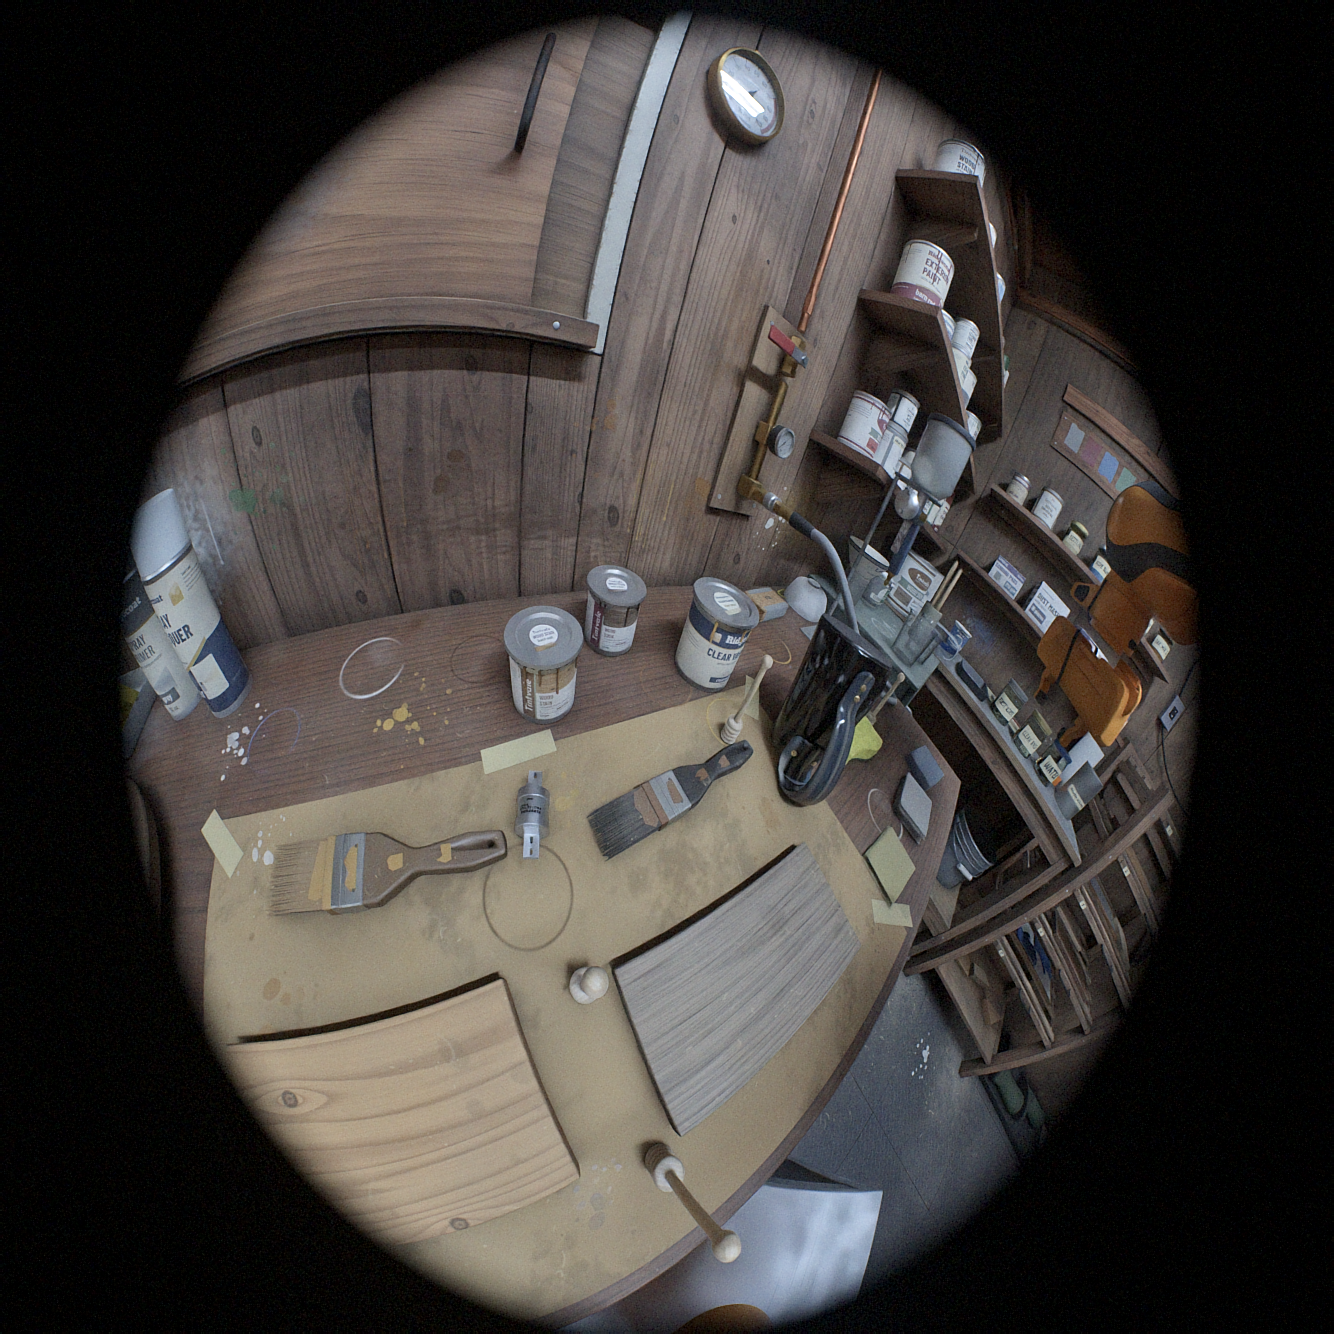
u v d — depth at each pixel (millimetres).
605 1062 143
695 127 131
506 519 359
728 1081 136
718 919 213
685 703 384
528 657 253
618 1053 148
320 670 236
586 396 316
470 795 233
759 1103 136
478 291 180
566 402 309
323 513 214
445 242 134
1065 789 499
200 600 98
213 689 125
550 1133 96
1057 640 246
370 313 130
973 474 698
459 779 237
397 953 138
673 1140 115
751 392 396
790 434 412
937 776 419
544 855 224
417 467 260
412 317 156
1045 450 536
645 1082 139
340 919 129
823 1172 196
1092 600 169
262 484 146
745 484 486
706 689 407
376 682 260
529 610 293
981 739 711
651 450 404
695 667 393
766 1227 113
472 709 286
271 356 92
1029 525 654
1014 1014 618
